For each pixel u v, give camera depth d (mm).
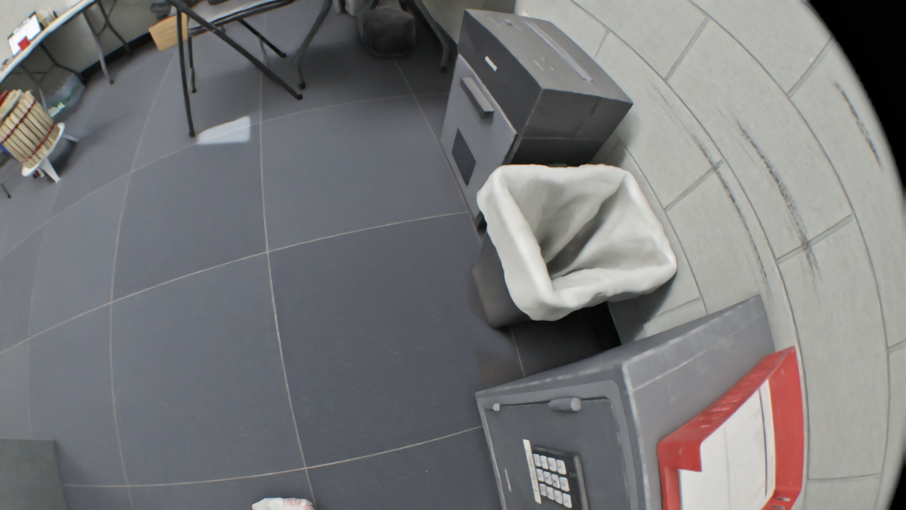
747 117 216
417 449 772
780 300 264
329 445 769
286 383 804
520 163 619
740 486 219
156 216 924
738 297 363
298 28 1257
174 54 1246
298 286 868
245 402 787
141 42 1318
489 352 837
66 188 979
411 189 956
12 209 970
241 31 1276
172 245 895
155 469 724
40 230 921
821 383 172
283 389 799
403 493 743
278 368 812
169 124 1050
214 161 982
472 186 824
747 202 291
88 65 1200
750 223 298
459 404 802
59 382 763
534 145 562
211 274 872
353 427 782
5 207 980
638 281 485
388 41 1021
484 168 723
